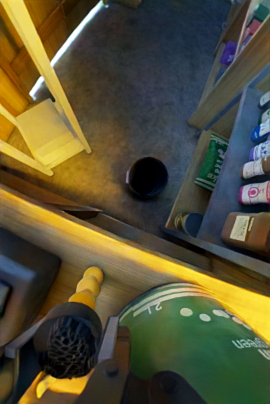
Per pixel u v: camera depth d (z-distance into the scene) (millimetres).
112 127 1066
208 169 876
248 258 309
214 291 136
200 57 1177
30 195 778
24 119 772
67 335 51
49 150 843
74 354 50
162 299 109
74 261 128
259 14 573
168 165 1080
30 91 996
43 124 779
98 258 130
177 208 941
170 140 1095
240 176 553
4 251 90
